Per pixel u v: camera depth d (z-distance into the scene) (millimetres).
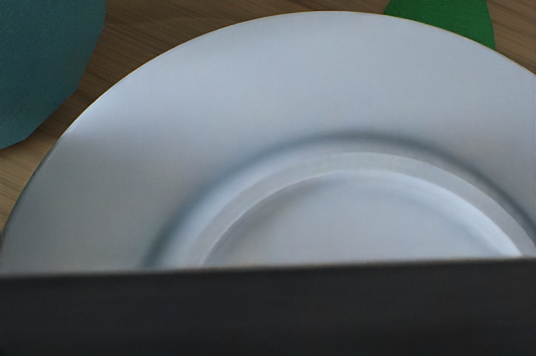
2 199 304
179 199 248
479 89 263
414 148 251
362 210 248
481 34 324
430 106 259
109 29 315
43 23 237
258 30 261
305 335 53
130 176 250
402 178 246
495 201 246
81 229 247
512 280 57
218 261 242
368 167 244
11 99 259
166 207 248
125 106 254
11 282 59
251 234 244
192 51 258
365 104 257
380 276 58
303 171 243
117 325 54
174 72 257
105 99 254
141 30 316
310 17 263
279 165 244
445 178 246
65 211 248
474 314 54
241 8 320
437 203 249
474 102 261
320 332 53
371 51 262
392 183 248
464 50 265
